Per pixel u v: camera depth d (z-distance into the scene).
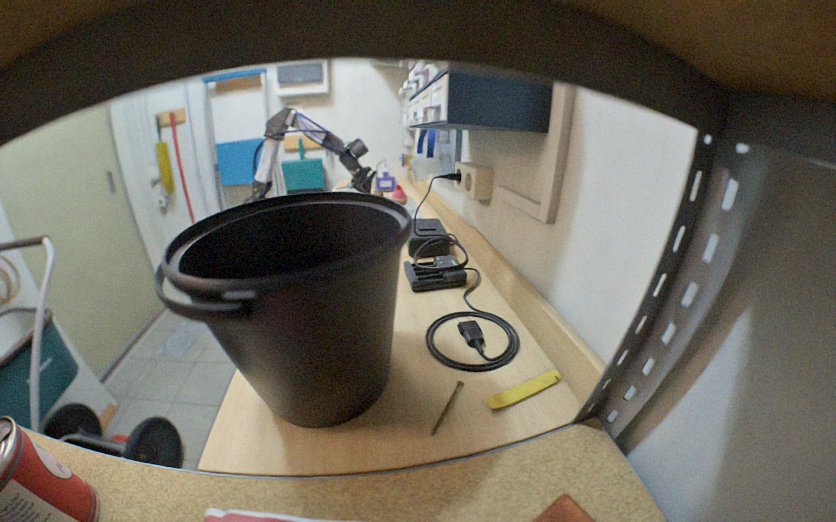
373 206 0.309
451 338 0.376
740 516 0.077
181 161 1.282
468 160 0.642
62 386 0.373
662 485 0.152
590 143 0.257
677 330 0.151
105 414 0.732
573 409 0.258
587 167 0.268
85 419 0.587
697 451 0.130
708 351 0.139
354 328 0.190
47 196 0.667
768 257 0.099
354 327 0.190
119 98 0.054
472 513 0.156
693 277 0.140
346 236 0.338
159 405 0.914
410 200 1.094
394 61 0.071
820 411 0.053
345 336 0.187
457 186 0.614
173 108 1.138
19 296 0.428
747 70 0.063
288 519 0.121
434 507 0.162
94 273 0.983
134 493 0.117
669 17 0.056
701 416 0.135
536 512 0.152
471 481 0.181
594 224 0.267
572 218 0.303
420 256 0.608
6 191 0.437
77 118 0.785
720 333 0.131
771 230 0.096
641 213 0.204
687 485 0.129
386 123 1.478
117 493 0.109
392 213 0.284
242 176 1.335
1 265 0.358
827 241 0.062
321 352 0.180
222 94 1.192
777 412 0.080
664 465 0.156
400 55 0.071
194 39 0.054
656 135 0.176
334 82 1.317
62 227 0.769
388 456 0.218
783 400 0.078
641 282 0.208
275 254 0.318
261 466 0.190
